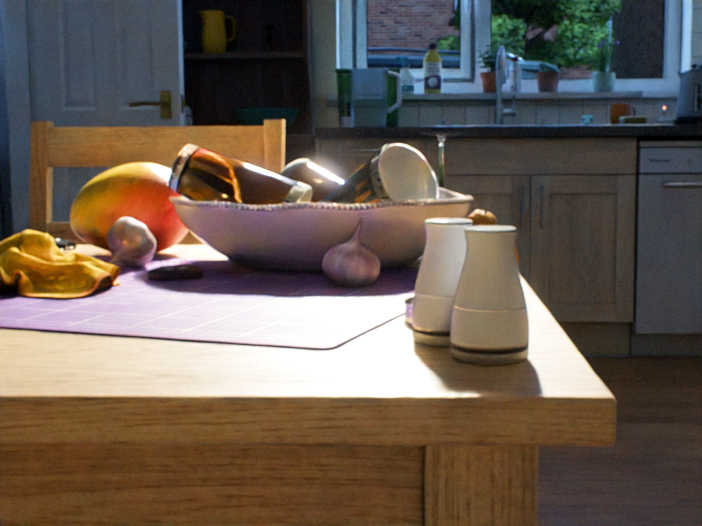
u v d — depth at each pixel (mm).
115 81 4206
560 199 4291
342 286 1085
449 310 789
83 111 4257
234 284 1104
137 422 654
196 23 4796
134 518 729
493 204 4302
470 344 731
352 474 721
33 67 4331
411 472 719
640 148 4234
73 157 1823
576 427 646
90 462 726
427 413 648
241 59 4713
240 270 1213
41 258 1099
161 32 4132
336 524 725
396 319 910
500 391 659
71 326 874
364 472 720
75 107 4271
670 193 4251
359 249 1070
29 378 702
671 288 4294
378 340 820
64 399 655
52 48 4263
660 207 4259
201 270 1149
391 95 4579
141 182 1339
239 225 1141
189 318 907
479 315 728
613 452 3119
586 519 2588
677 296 4297
